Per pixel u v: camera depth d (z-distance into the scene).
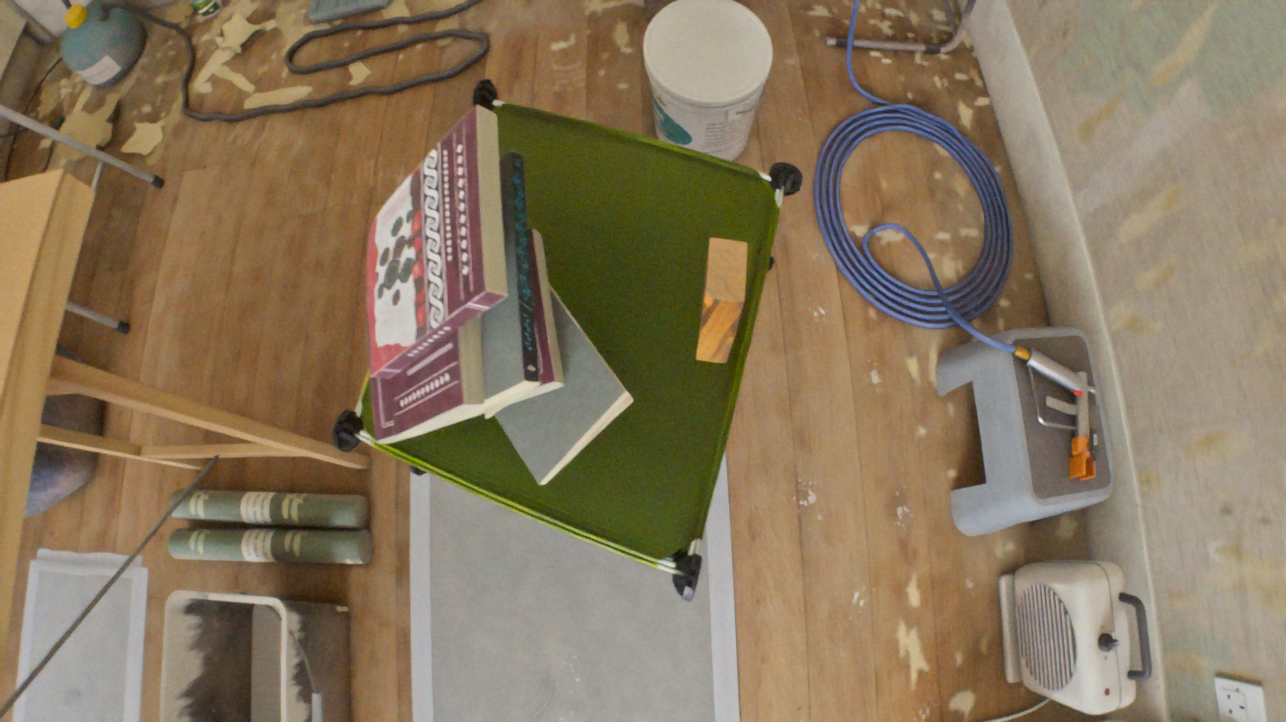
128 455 0.843
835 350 1.121
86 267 1.184
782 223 1.190
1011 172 1.235
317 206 1.212
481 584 1.003
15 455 0.348
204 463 1.035
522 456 0.474
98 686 0.922
